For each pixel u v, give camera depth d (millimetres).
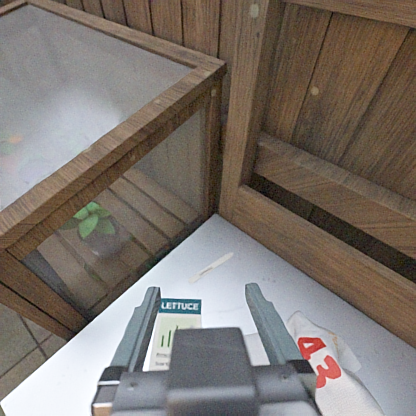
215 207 820
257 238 564
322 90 400
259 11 293
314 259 477
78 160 323
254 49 323
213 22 454
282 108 461
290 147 483
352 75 361
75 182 310
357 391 320
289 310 473
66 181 306
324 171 440
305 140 469
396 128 362
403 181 399
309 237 452
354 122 393
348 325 458
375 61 334
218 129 505
